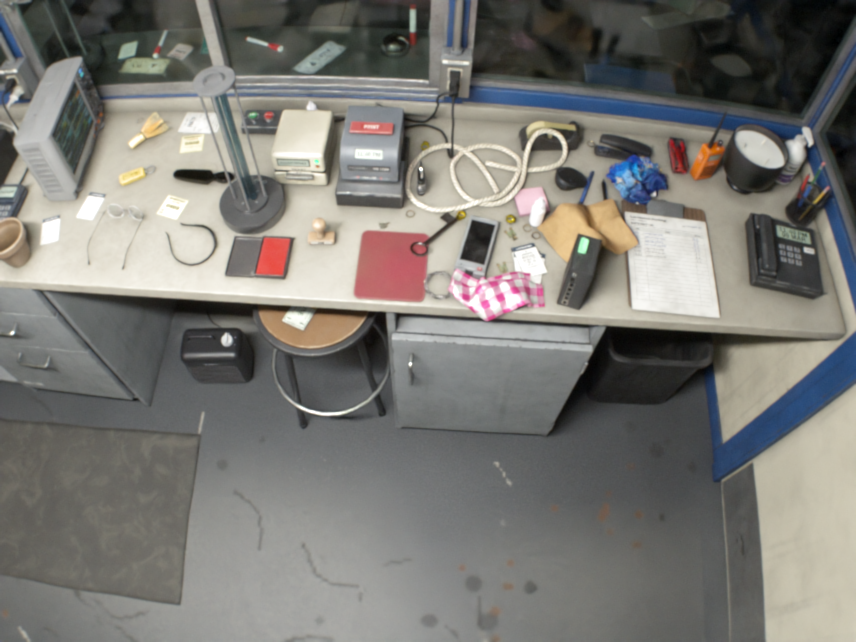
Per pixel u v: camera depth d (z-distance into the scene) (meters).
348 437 2.211
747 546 1.872
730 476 2.073
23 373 2.004
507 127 1.712
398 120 1.506
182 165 1.620
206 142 1.661
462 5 1.384
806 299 1.479
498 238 1.530
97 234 1.507
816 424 1.568
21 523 1.975
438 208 1.553
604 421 2.266
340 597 1.946
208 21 1.475
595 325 1.553
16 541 1.940
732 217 1.594
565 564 2.018
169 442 2.161
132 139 1.633
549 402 1.894
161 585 1.916
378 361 2.355
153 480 2.094
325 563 1.997
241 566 1.977
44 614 1.832
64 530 1.980
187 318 2.414
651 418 2.275
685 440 2.236
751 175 1.521
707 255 1.525
